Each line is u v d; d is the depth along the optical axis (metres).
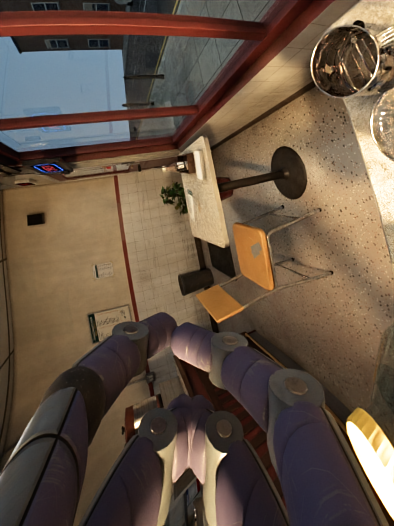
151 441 0.085
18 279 2.834
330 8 0.734
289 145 1.755
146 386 2.871
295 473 0.053
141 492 0.074
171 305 3.408
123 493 0.073
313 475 0.050
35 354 2.589
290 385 0.073
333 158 1.390
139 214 3.726
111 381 0.076
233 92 1.361
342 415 1.233
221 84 1.359
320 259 1.508
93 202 3.551
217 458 0.084
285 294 1.872
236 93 1.330
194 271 3.701
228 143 2.682
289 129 1.742
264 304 2.185
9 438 2.305
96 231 3.428
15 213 3.107
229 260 2.874
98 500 0.072
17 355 2.522
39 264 3.001
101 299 3.124
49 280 2.976
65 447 0.051
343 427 1.123
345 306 1.303
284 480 0.055
